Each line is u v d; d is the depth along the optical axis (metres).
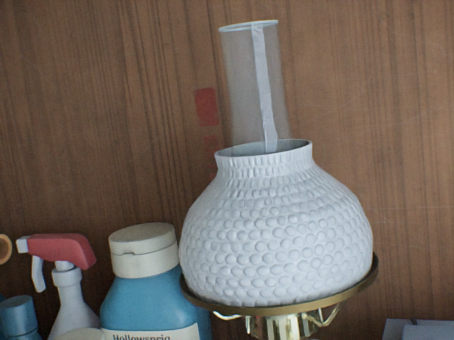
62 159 0.755
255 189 0.476
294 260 0.449
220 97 0.664
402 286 0.641
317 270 0.452
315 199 0.472
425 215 0.616
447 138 0.592
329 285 0.460
